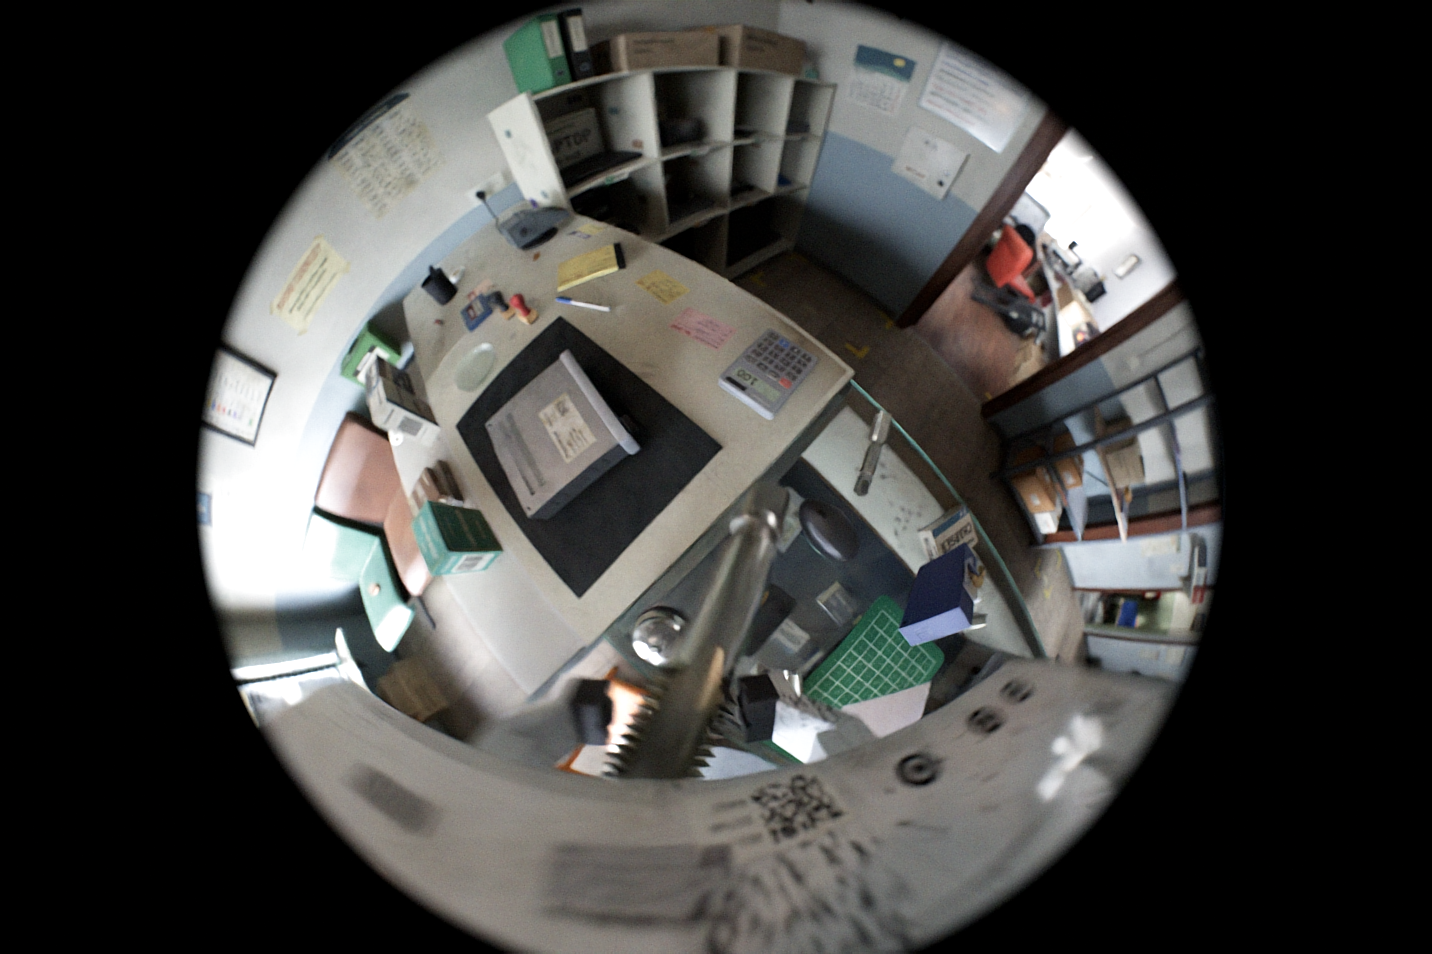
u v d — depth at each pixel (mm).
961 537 346
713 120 502
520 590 459
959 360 1535
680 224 930
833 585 527
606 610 363
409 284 492
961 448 1409
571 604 363
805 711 57
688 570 382
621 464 394
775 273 1617
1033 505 1151
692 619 87
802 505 374
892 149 545
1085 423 696
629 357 429
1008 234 960
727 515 395
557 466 340
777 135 636
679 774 52
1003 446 1422
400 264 398
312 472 432
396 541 819
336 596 713
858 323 1549
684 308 448
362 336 402
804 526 368
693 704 69
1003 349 1599
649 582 371
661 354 430
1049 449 899
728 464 399
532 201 457
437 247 481
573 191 497
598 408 347
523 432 349
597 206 804
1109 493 646
